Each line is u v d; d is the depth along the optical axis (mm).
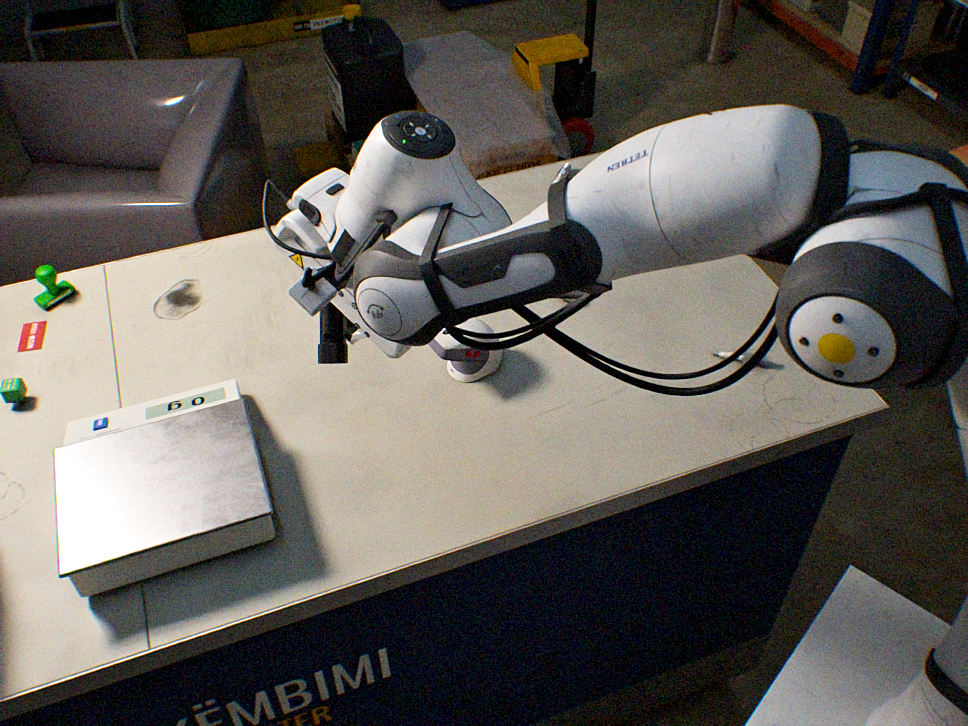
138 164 2533
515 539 1186
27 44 3750
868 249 577
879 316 565
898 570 2156
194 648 1084
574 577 1359
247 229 2428
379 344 1025
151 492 1125
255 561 1144
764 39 4121
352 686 1328
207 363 1395
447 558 1157
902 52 3765
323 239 987
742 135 631
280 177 3359
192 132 2232
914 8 3485
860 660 1042
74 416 1320
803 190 621
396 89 3139
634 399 1335
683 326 1446
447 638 1339
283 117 3666
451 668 1405
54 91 2460
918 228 594
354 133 3196
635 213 682
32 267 2101
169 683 1154
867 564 2168
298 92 3810
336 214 922
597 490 1218
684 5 4383
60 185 2455
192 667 1149
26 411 1328
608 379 1364
